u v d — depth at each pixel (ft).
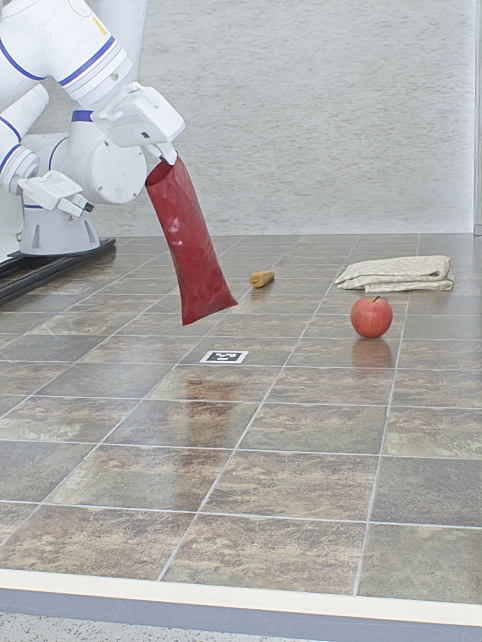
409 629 2.381
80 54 3.998
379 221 8.496
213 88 8.506
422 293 5.808
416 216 8.417
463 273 6.371
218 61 8.437
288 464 3.221
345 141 8.382
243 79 8.431
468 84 8.047
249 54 8.365
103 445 3.482
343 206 8.530
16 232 8.889
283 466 3.206
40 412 3.891
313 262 7.050
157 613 2.540
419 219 8.418
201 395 4.016
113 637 7.354
